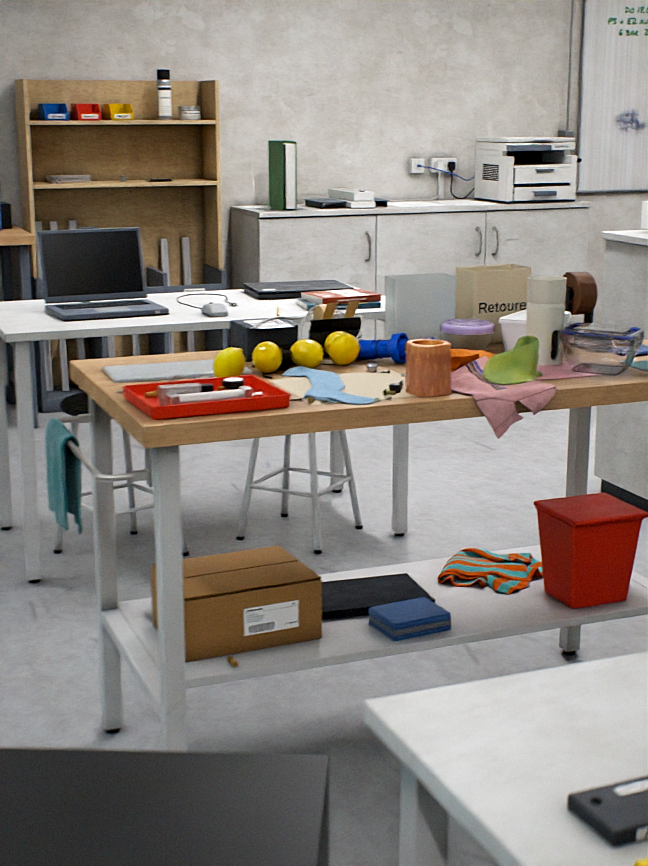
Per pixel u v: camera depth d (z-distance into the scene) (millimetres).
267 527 4482
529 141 6691
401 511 4360
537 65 7082
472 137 7035
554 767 1279
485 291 3004
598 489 4922
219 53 6445
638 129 7374
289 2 6516
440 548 4266
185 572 2762
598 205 7408
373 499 4800
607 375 2685
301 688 3241
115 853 1132
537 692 1443
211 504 4742
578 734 1347
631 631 3591
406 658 3416
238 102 6532
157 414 2301
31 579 3948
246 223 6398
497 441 5630
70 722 3064
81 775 1264
